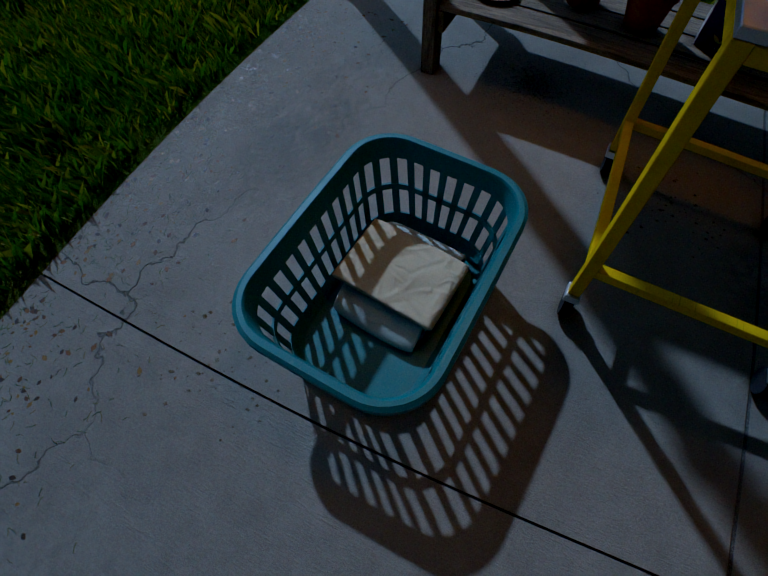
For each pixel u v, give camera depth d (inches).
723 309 42.71
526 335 41.62
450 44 62.75
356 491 35.35
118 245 46.59
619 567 32.30
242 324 31.04
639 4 45.33
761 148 53.61
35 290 44.02
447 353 30.03
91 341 41.34
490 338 41.51
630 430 37.33
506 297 43.47
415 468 36.20
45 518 33.86
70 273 44.98
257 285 33.53
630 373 39.75
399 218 46.76
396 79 58.82
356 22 65.62
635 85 59.00
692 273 44.70
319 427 37.78
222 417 38.10
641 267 45.04
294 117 55.42
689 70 45.48
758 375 38.18
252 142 53.44
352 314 40.87
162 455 36.48
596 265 34.80
